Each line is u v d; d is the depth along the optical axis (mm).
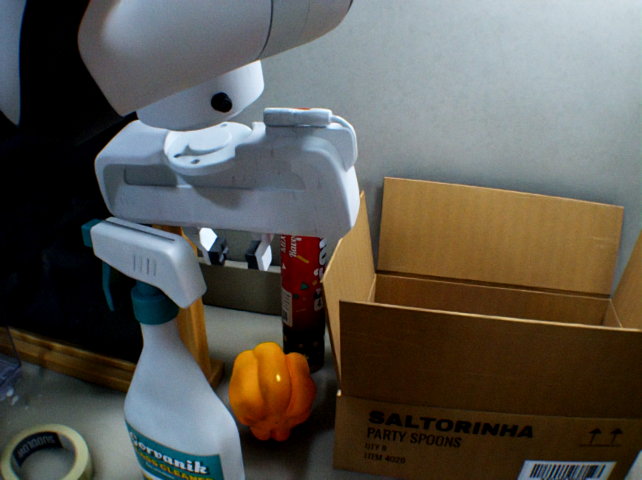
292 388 504
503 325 354
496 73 551
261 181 359
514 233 590
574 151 563
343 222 361
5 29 138
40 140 510
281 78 615
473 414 424
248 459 503
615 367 355
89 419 539
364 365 415
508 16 518
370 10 555
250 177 359
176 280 327
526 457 433
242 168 352
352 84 599
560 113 549
